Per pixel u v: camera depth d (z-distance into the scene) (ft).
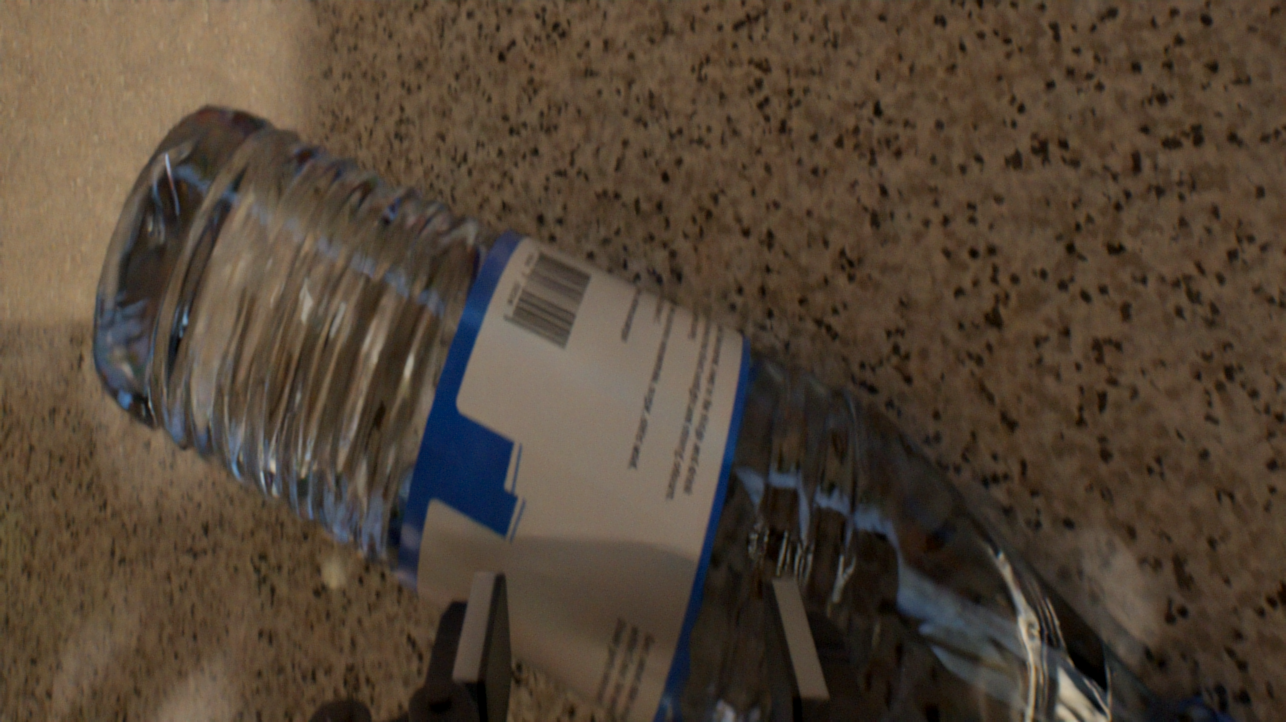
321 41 1.385
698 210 1.084
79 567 1.456
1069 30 0.933
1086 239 0.899
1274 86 0.847
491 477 0.798
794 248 1.027
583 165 1.160
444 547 0.817
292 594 1.265
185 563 1.359
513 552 0.791
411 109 1.292
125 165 1.541
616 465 0.777
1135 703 0.828
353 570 1.227
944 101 0.978
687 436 0.780
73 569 1.462
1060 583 0.868
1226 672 0.802
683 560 0.748
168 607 1.362
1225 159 0.856
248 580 1.303
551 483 0.784
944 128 0.974
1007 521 0.896
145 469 1.422
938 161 0.972
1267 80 0.850
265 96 1.421
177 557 1.368
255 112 1.425
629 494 0.769
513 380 0.816
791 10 1.067
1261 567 0.801
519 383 0.815
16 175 1.669
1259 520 0.807
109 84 1.589
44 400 1.549
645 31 1.147
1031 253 0.920
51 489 1.511
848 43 1.032
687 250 1.083
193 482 1.375
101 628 1.417
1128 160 0.893
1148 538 0.842
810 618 0.670
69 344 1.541
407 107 1.296
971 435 0.921
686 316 0.883
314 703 1.224
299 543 1.272
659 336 0.843
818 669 0.603
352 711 0.599
